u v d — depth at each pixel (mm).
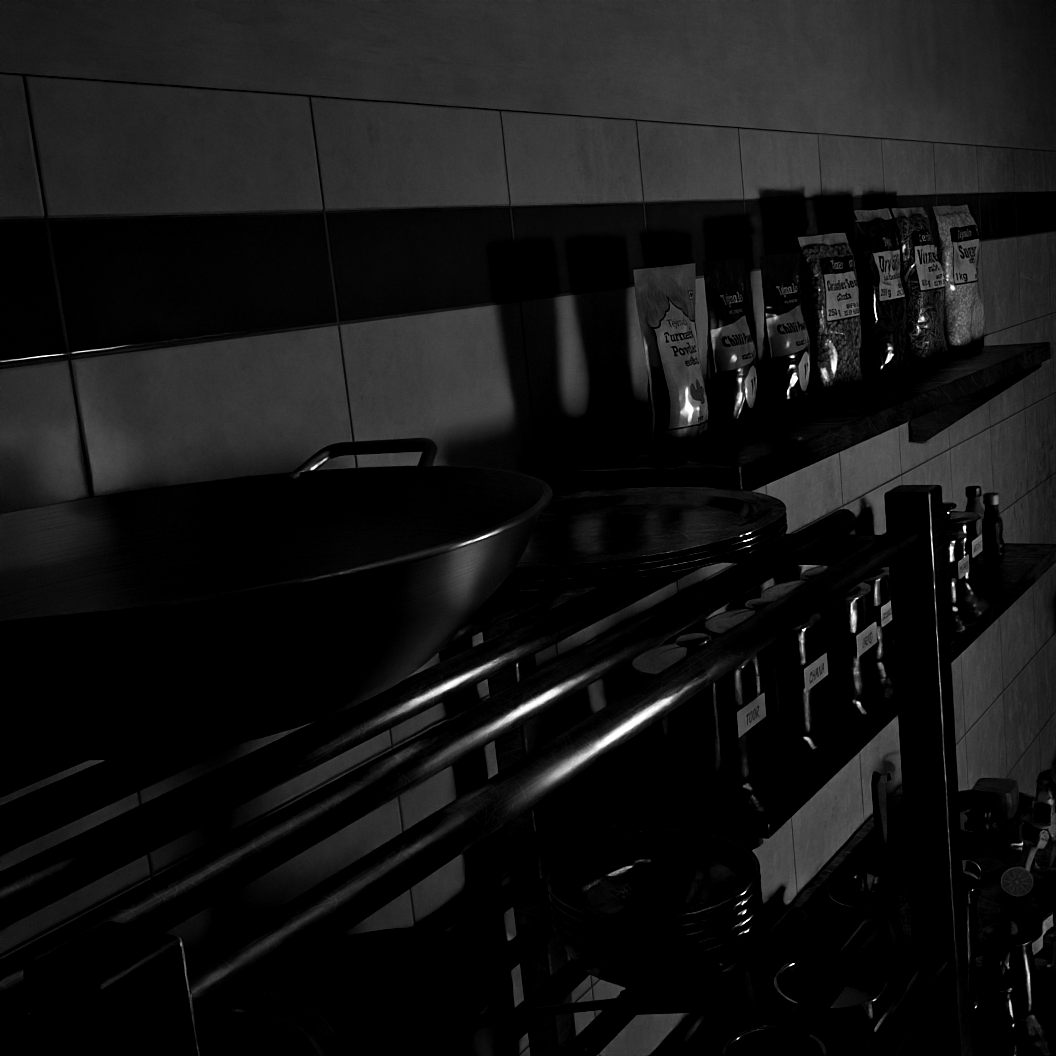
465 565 655
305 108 1231
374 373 1312
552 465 1533
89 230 1036
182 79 1118
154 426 1089
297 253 1223
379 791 673
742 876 1242
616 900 1271
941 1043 1231
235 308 1161
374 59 1317
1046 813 2305
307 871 1239
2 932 978
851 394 1936
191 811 669
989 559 2431
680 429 1503
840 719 1705
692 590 975
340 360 1271
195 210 1124
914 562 1156
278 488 953
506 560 698
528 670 1416
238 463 1165
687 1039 1118
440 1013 1136
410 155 1355
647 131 1753
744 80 2004
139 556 924
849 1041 1835
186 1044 472
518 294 1513
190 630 580
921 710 1179
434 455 933
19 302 986
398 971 1139
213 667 596
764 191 2052
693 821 1495
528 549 1099
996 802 2592
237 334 1163
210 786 684
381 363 1320
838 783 2316
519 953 1300
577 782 1586
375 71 1318
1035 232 3388
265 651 600
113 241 1055
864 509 2411
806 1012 1138
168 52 1106
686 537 1081
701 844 1287
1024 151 3297
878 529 2471
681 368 1496
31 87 993
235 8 1166
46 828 688
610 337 1679
